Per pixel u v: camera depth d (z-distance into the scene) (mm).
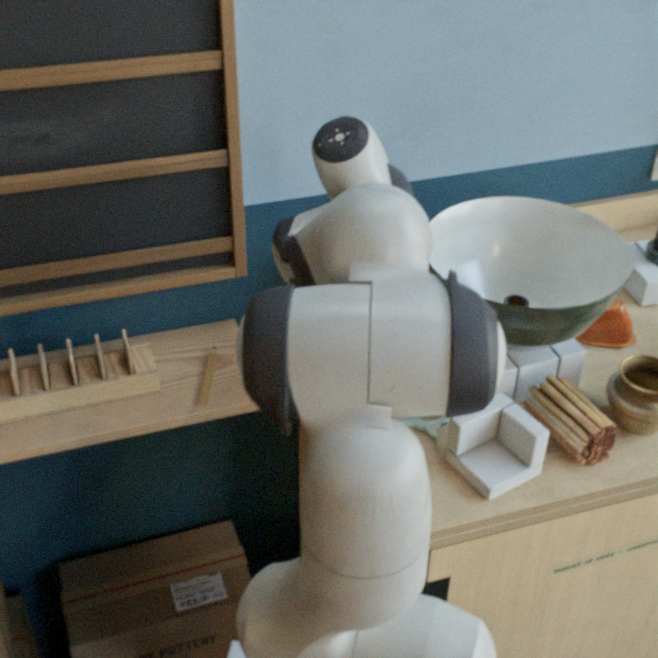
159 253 1567
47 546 1919
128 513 1937
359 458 719
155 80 1409
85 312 1623
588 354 1563
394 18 1487
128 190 1499
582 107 1702
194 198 1544
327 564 771
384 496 715
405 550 756
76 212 1493
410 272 786
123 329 1668
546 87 1652
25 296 1549
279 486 2034
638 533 1425
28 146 1408
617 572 1471
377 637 884
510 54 1591
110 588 1876
